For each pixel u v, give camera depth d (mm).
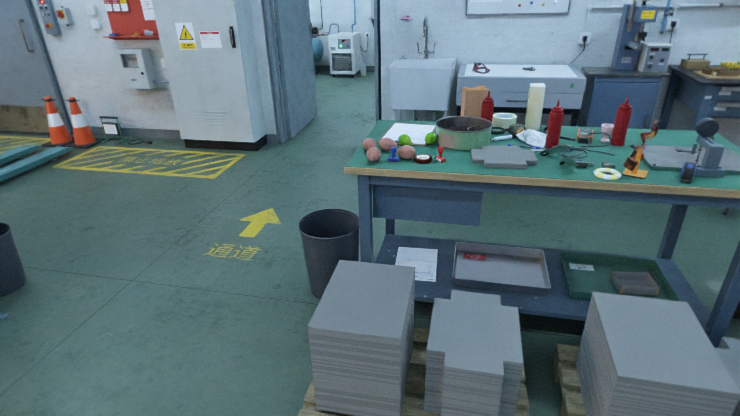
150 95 4855
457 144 1999
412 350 1897
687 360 1348
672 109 3789
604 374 1435
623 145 2004
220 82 4285
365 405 1588
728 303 1788
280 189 3719
